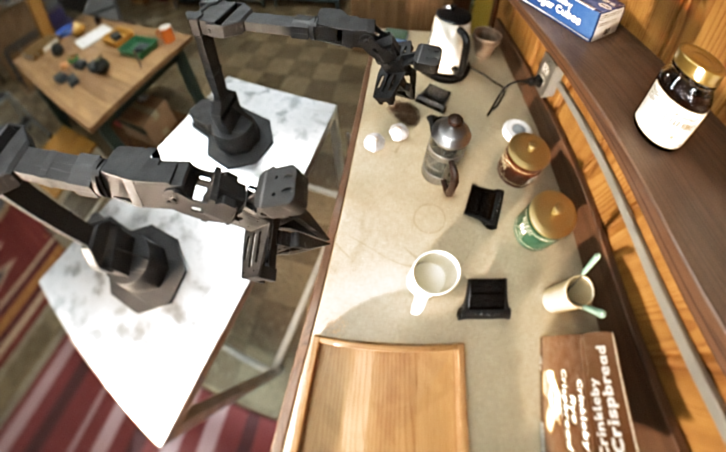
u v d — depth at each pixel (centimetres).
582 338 10.5
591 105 22.3
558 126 51.4
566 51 30.8
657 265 12.4
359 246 38.1
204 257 34.9
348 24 46.6
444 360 16.4
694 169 10.0
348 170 54.8
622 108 19.8
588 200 32.3
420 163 55.9
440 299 27.1
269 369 34.4
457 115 45.2
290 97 84.9
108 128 80.4
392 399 11.6
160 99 129.7
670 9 24.5
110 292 19.6
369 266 34.3
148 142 116.6
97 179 15.7
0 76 133.3
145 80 102.0
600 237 24.6
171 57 121.0
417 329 22.4
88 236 19.8
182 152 59.9
